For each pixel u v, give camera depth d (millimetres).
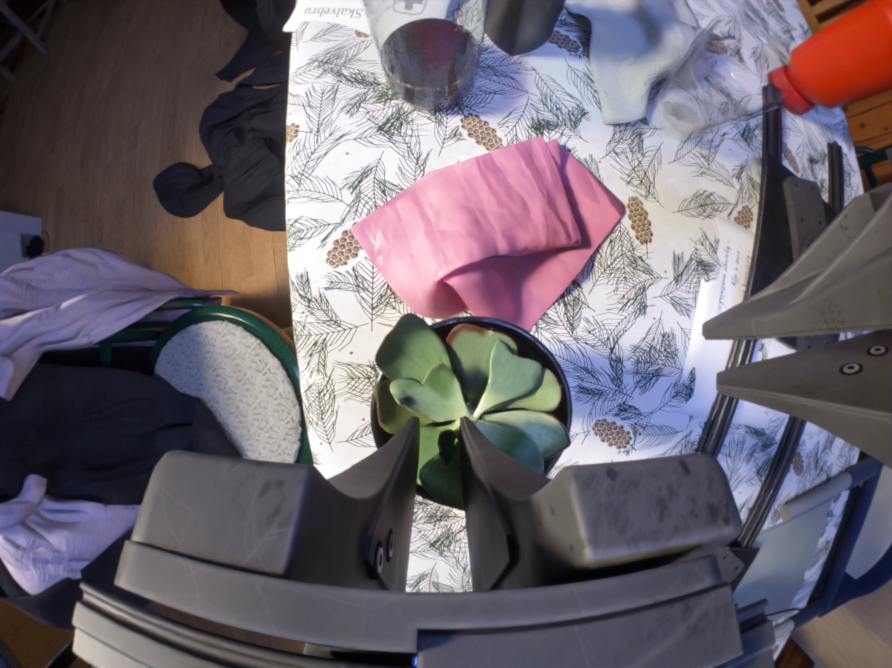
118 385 510
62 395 393
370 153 315
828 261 76
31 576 237
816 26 422
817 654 455
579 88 308
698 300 331
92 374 458
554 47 303
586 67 305
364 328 331
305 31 294
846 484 332
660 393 341
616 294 331
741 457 351
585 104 310
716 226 322
